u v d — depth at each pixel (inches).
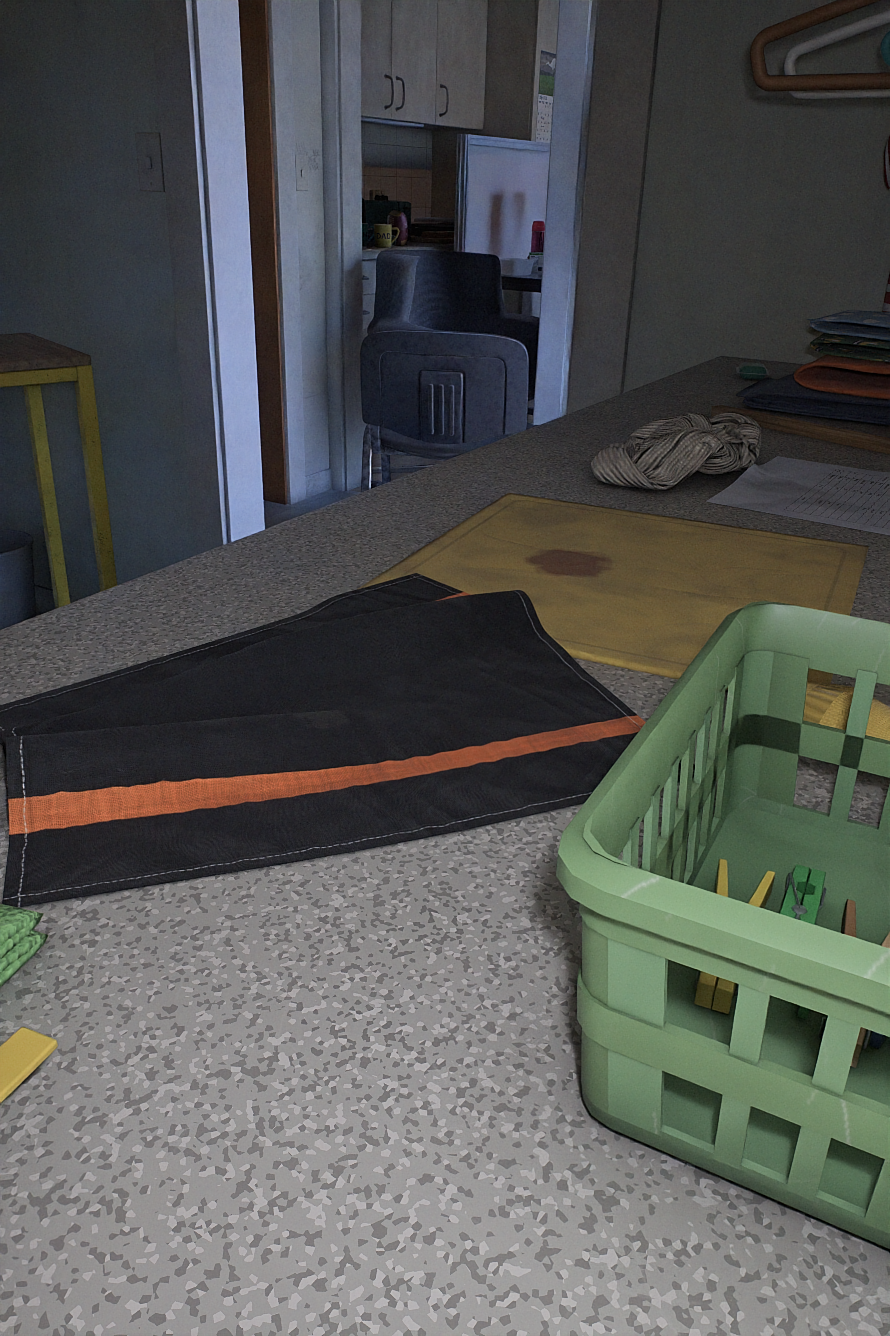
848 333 49.24
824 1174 11.05
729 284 66.38
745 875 15.87
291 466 158.05
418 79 193.30
